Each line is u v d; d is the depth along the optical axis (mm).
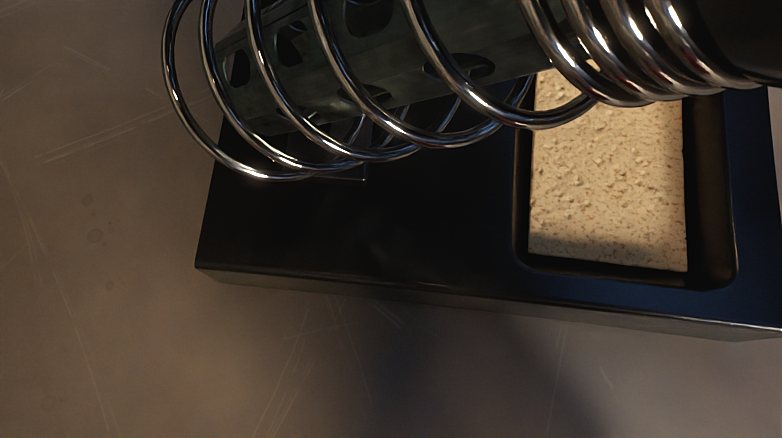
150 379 174
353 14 117
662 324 152
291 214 159
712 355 165
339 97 98
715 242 152
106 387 174
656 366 165
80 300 183
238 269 155
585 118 169
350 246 155
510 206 155
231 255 156
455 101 108
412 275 151
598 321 162
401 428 165
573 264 158
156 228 188
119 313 181
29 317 182
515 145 161
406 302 175
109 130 201
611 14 53
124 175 195
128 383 174
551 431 162
